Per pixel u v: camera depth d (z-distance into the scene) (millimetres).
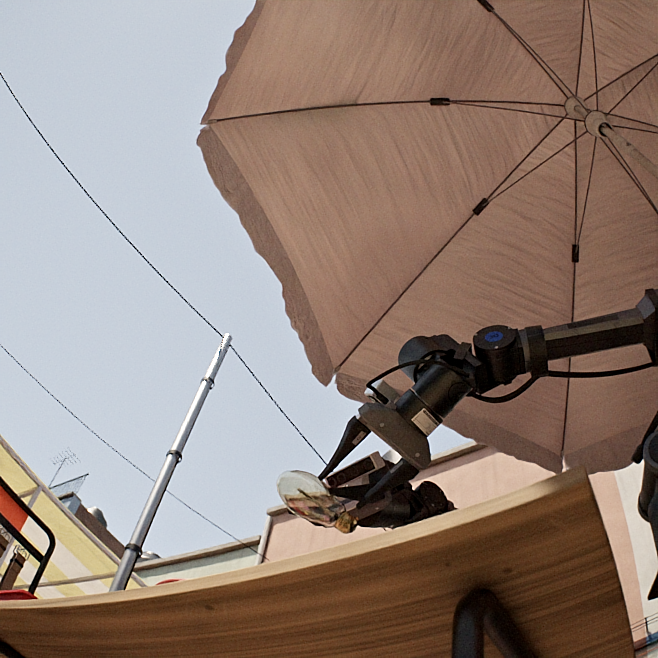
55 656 609
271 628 464
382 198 1890
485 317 2037
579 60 1785
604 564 382
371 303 1994
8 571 1433
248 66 1558
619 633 437
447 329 2033
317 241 1850
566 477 355
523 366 757
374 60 1682
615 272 2003
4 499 1523
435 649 458
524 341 746
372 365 2024
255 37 1500
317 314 1923
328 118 1762
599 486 7035
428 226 1981
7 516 1505
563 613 418
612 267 2003
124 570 1851
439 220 1983
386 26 1613
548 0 1601
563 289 2061
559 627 430
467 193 1978
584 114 1789
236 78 1573
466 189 1971
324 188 1812
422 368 781
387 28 1619
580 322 748
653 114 1790
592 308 2045
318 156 1780
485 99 1880
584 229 2025
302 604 438
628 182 1948
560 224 2027
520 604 413
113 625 512
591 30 1577
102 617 507
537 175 1993
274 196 1762
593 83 1844
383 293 2003
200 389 2720
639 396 1983
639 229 1957
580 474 349
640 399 1982
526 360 745
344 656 478
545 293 2053
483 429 1988
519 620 426
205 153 1560
